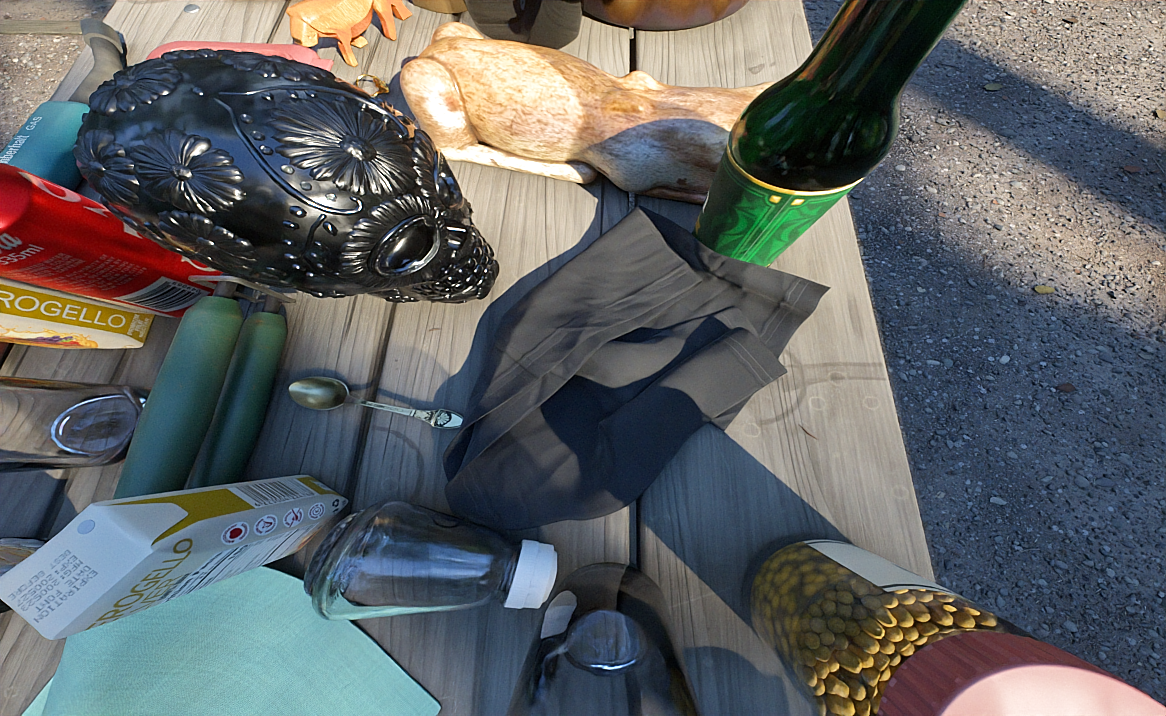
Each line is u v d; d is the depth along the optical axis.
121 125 0.123
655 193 0.287
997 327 1.043
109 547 0.126
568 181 0.299
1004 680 0.098
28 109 1.307
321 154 0.131
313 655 0.196
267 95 0.126
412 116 0.322
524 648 0.199
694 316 0.257
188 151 0.120
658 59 0.344
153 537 0.129
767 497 0.223
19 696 0.193
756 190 0.170
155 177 0.123
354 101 0.142
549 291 0.249
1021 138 1.264
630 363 0.219
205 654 0.185
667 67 0.341
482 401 0.218
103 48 0.321
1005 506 0.895
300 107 0.129
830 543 0.195
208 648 0.186
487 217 0.288
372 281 0.175
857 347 0.254
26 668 0.196
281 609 0.200
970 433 0.950
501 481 0.223
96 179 0.130
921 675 0.106
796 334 0.257
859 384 0.245
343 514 0.227
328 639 0.198
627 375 0.219
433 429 0.236
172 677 0.178
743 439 0.234
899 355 1.012
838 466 0.229
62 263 0.184
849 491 0.224
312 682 0.193
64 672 0.158
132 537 0.127
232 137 0.123
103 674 0.161
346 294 0.191
